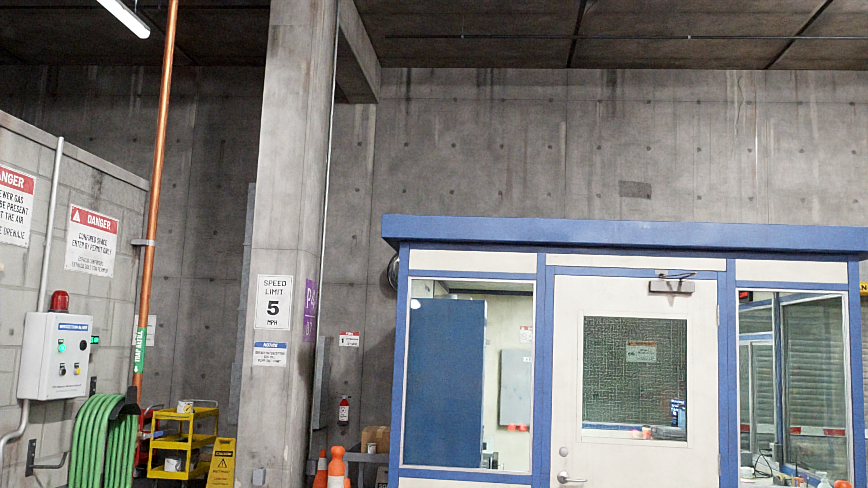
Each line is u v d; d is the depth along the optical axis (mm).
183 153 9657
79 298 2893
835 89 9009
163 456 9123
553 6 7681
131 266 3290
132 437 3086
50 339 2541
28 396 2520
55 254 2729
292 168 6139
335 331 9148
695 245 4085
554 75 9353
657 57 8887
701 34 8206
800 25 7884
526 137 9273
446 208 9239
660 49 8652
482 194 9222
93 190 2968
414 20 8151
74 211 2838
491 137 9314
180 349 9293
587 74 9316
